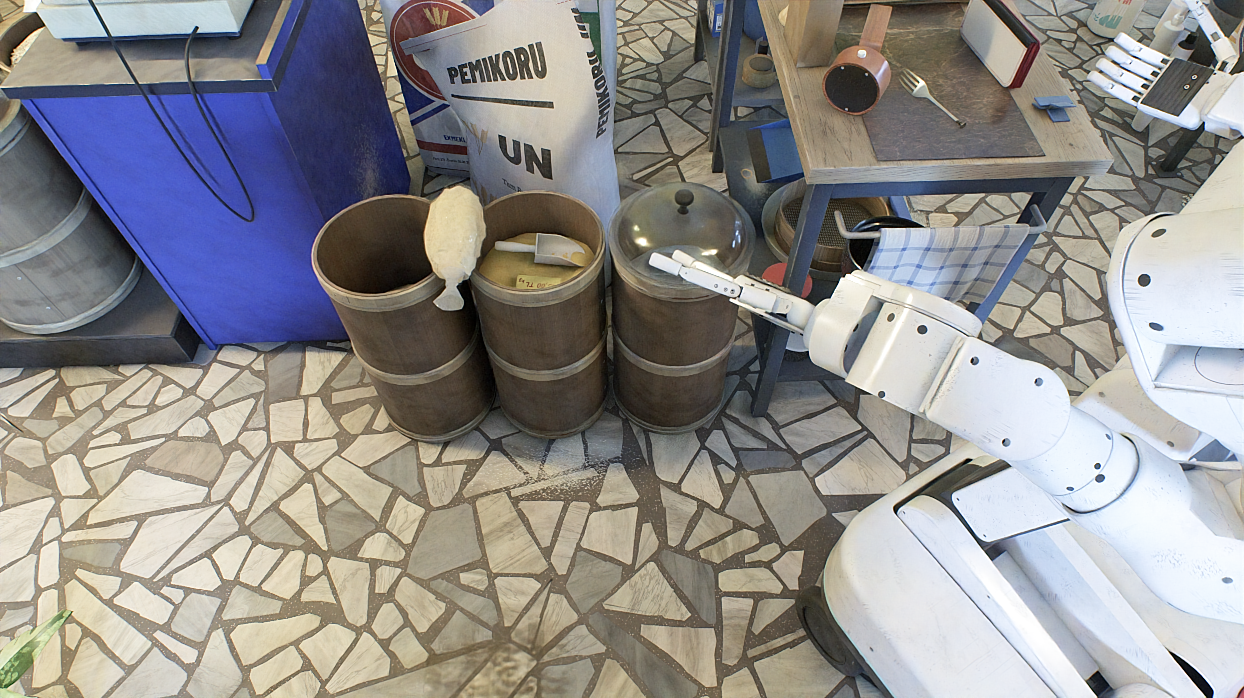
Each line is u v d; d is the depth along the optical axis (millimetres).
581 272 1433
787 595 1626
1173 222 566
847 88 1256
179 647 1573
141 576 1664
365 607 1619
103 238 1882
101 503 1768
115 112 1426
